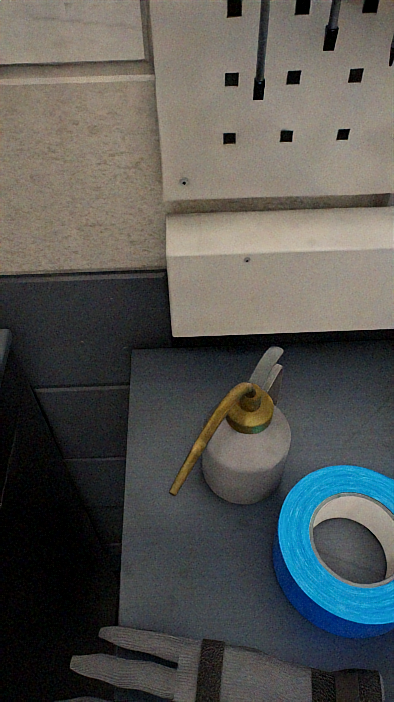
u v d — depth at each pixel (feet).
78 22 1.193
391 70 1.236
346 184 1.471
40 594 1.886
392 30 1.169
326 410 1.807
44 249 1.695
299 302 1.634
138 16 1.189
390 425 1.765
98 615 2.956
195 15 1.131
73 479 2.978
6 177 1.491
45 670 1.911
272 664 1.273
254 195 1.487
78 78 1.296
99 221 1.619
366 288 1.598
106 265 1.756
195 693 1.243
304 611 1.364
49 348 2.077
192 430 1.765
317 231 1.521
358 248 1.477
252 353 1.972
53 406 2.396
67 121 1.372
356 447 1.715
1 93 1.311
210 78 1.234
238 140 1.357
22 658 1.670
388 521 1.423
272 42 1.179
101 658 1.294
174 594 1.437
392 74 1.243
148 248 1.707
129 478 1.658
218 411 1.103
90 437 2.622
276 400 1.683
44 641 1.912
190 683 1.256
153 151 1.446
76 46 1.232
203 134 1.341
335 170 1.435
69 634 2.283
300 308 1.655
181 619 1.398
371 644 1.353
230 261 1.494
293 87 1.258
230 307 1.640
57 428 2.544
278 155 1.394
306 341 2.104
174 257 1.474
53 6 1.167
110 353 2.115
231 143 1.436
